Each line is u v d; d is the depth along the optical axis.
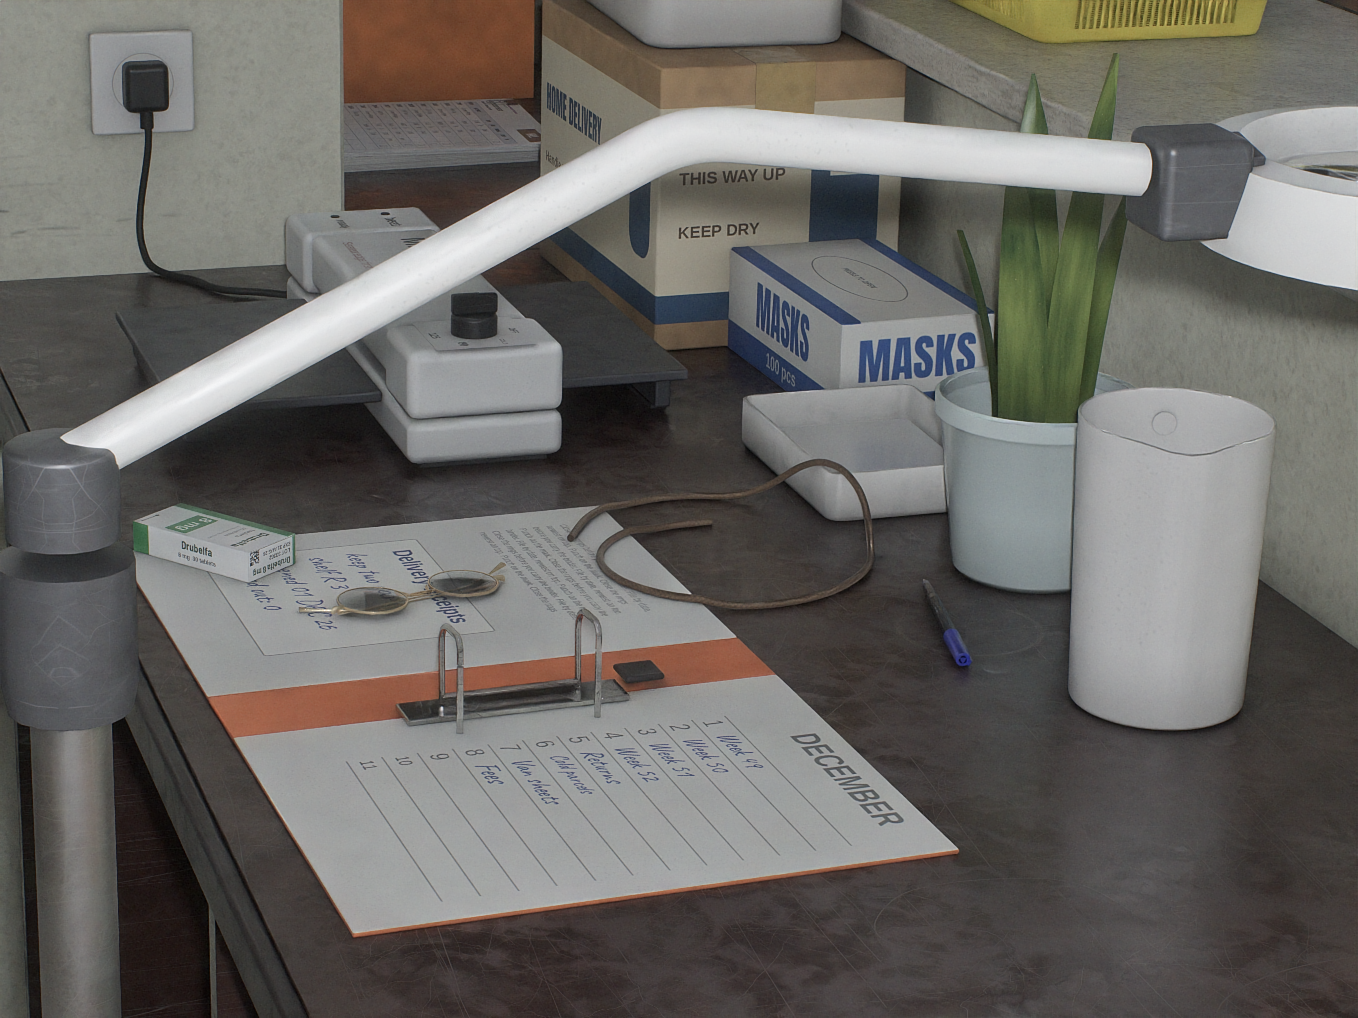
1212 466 1.798
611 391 2.454
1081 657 1.882
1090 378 2.073
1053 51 2.427
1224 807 1.771
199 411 1.032
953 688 1.920
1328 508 2.028
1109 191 1.106
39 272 2.751
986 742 1.846
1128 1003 1.555
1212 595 1.838
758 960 1.587
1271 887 1.679
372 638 1.963
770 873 1.672
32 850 2.844
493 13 3.371
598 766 1.793
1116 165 1.100
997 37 2.472
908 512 2.201
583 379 2.363
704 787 1.771
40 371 2.465
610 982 1.562
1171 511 1.807
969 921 1.633
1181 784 1.798
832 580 2.085
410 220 2.576
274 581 2.049
